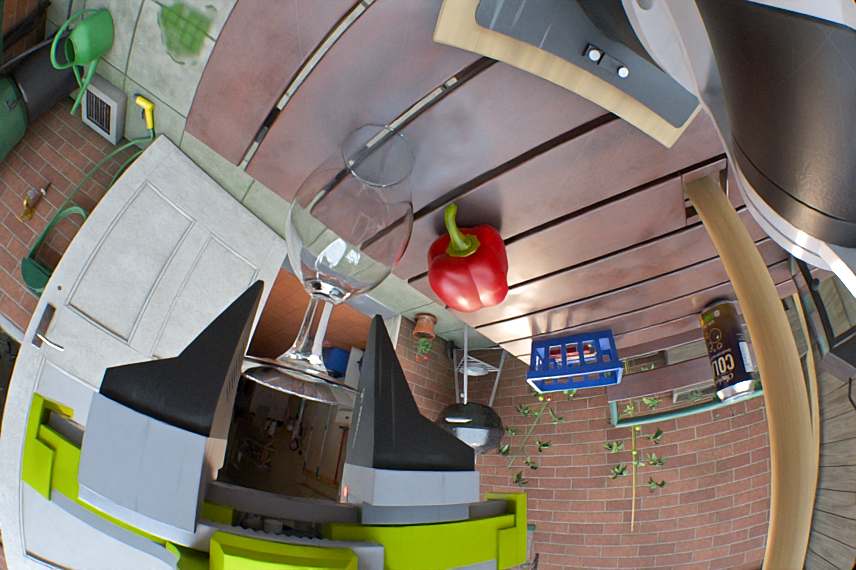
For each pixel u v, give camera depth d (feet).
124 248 2.521
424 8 0.406
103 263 2.246
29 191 1.402
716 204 0.537
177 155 3.208
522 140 0.632
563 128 0.582
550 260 0.990
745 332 2.931
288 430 10.451
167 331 2.937
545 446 5.178
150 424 0.164
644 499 3.592
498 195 0.787
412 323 7.131
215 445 0.221
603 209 0.758
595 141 0.589
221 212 3.875
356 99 0.590
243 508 0.202
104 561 1.067
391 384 0.326
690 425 3.705
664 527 3.002
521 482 5.449
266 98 0.585
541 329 1.456
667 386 1.518
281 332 9.456
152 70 2.115
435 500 0.250
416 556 0.235
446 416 5.641
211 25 1.839
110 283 2.315
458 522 0.277
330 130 0.666
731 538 1.912
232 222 4.038
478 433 5.202
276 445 12.309
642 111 0.453
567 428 5.458
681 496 3.126
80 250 1.943
